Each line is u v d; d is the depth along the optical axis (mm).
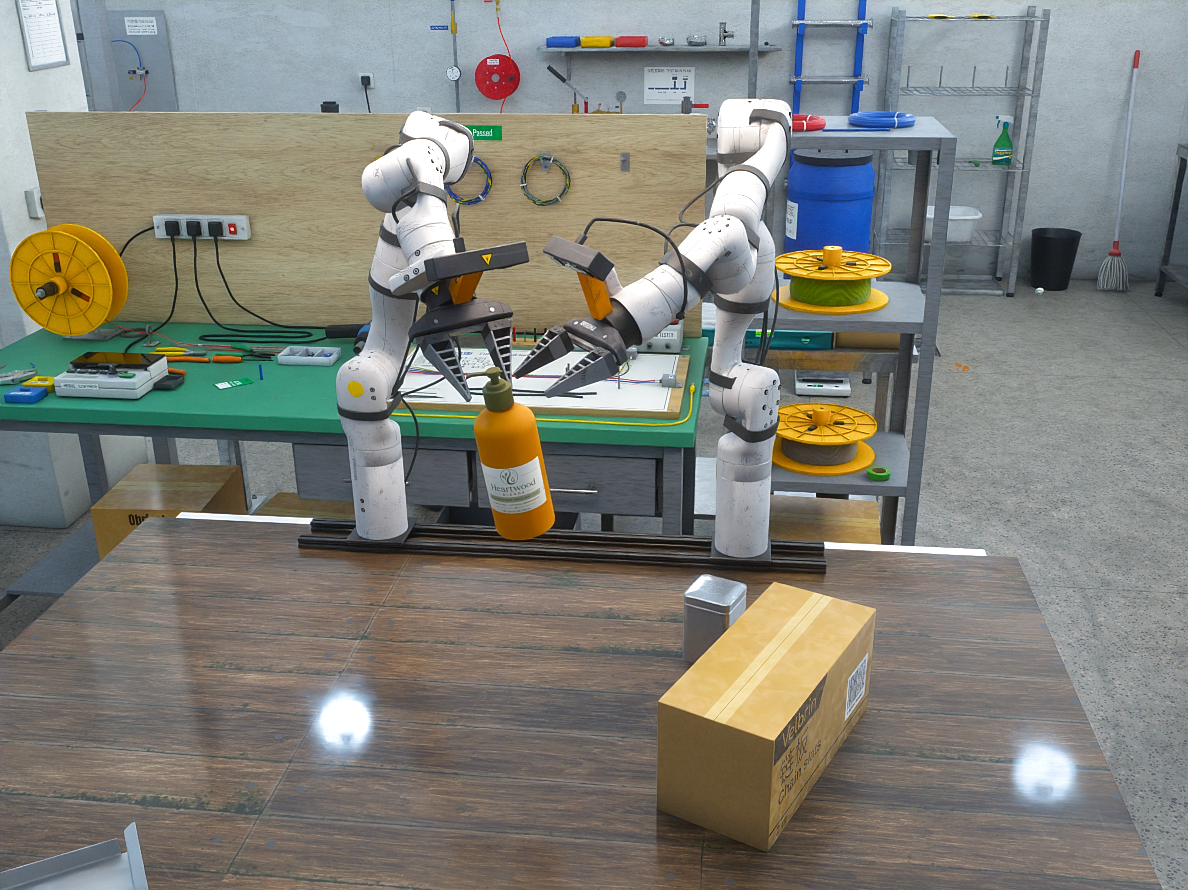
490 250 1397
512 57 7023
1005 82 6617
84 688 1714
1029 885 1330
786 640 1515
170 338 3423
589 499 2846
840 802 1464
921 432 2967
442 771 1529
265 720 1636
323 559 2079
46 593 3304
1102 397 5189
